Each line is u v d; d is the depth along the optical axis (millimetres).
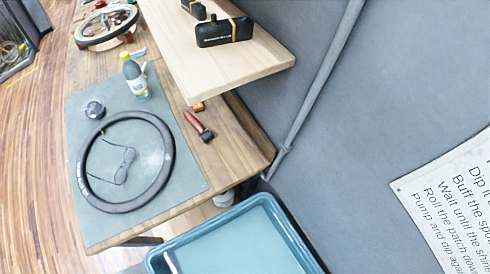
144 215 500
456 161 148
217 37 312
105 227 466
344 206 383
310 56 298
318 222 525
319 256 626
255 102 561
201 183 562
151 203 519
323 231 519
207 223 565
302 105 376
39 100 1675
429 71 149
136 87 621
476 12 85
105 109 664
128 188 532
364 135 268
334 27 231
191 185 557
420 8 128
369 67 214
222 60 307
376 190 284
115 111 662
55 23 2574
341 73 259
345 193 364
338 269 526
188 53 312
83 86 720
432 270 206
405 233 248
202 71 292
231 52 318
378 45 190
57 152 1405
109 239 454
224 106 707
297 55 323
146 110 673
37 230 1046
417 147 194
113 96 696
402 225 250
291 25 299
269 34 354
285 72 376
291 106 411
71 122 624
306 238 666
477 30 91
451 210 163
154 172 565
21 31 1737
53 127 1525
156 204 519
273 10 317
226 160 607
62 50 2134
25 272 847
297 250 576
